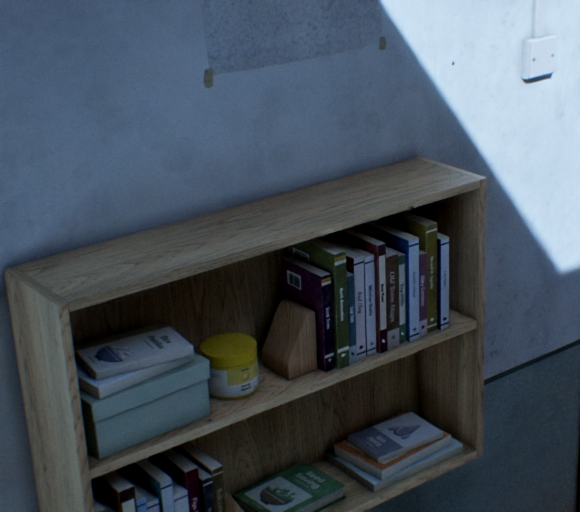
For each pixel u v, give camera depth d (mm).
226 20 2230
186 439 2191
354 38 2428
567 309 3112
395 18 2480
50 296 1976
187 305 2346
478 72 2671
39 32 2012
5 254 2089
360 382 2702
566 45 2824
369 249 2392
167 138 2224
